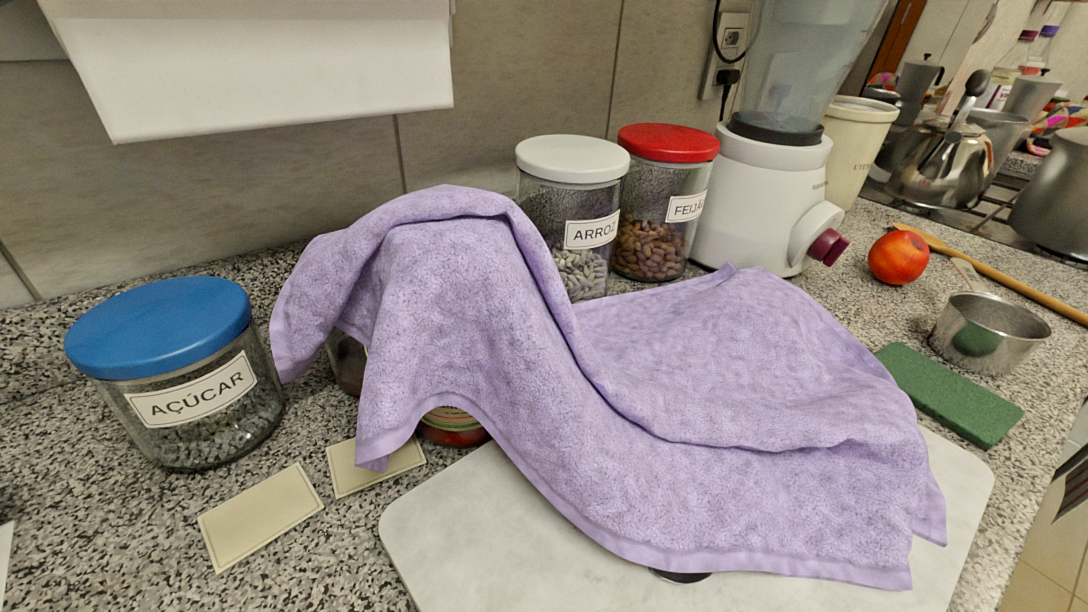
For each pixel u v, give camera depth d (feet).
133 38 0.792
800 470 1.050
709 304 1.532
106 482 1.022
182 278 1.071
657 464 0.950
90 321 0.931
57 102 1.033
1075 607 3.632
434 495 0.999
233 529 0.940
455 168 1.729
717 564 0.857
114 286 1.235
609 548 0.870
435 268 0.822
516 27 1.609
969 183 2.699
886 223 2.436
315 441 1.138
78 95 1.048
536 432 0.871
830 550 0.930
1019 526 1.054
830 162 2.373
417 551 0.902
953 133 2.542
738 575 0.897
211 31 0.848
